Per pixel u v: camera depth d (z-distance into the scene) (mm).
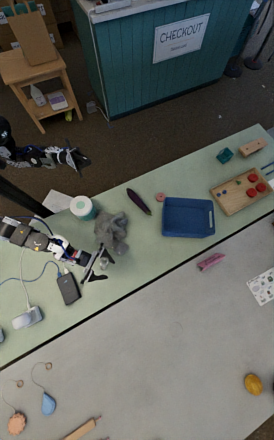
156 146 1996
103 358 733
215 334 779
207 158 1075
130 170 1881
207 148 1099
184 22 1507
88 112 2101
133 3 1265
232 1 1550
